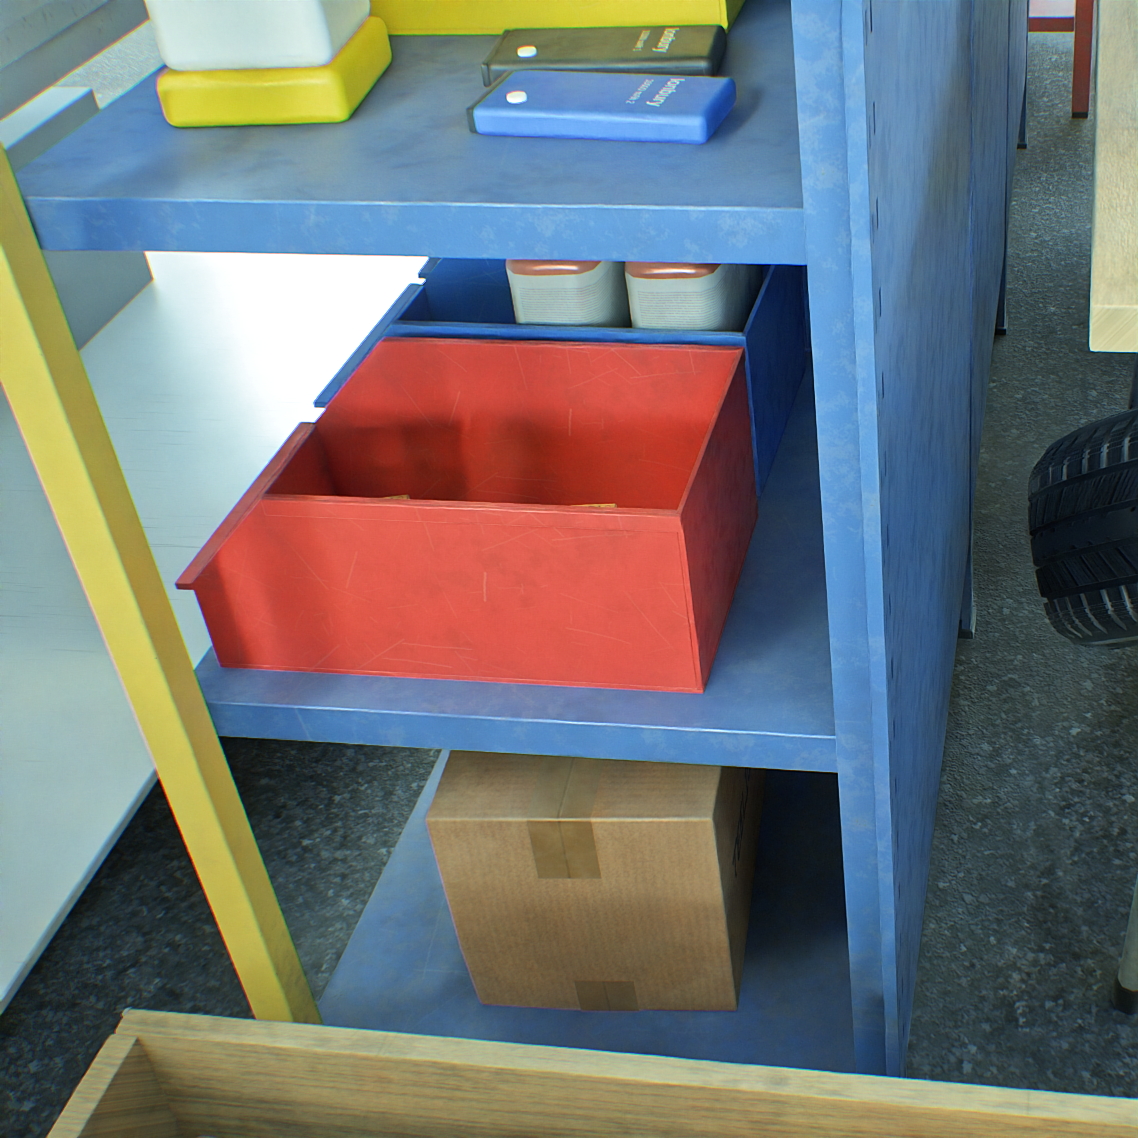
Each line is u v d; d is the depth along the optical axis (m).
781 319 1.299
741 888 1.314
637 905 1.231
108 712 1.504
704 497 1.048
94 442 0.892
